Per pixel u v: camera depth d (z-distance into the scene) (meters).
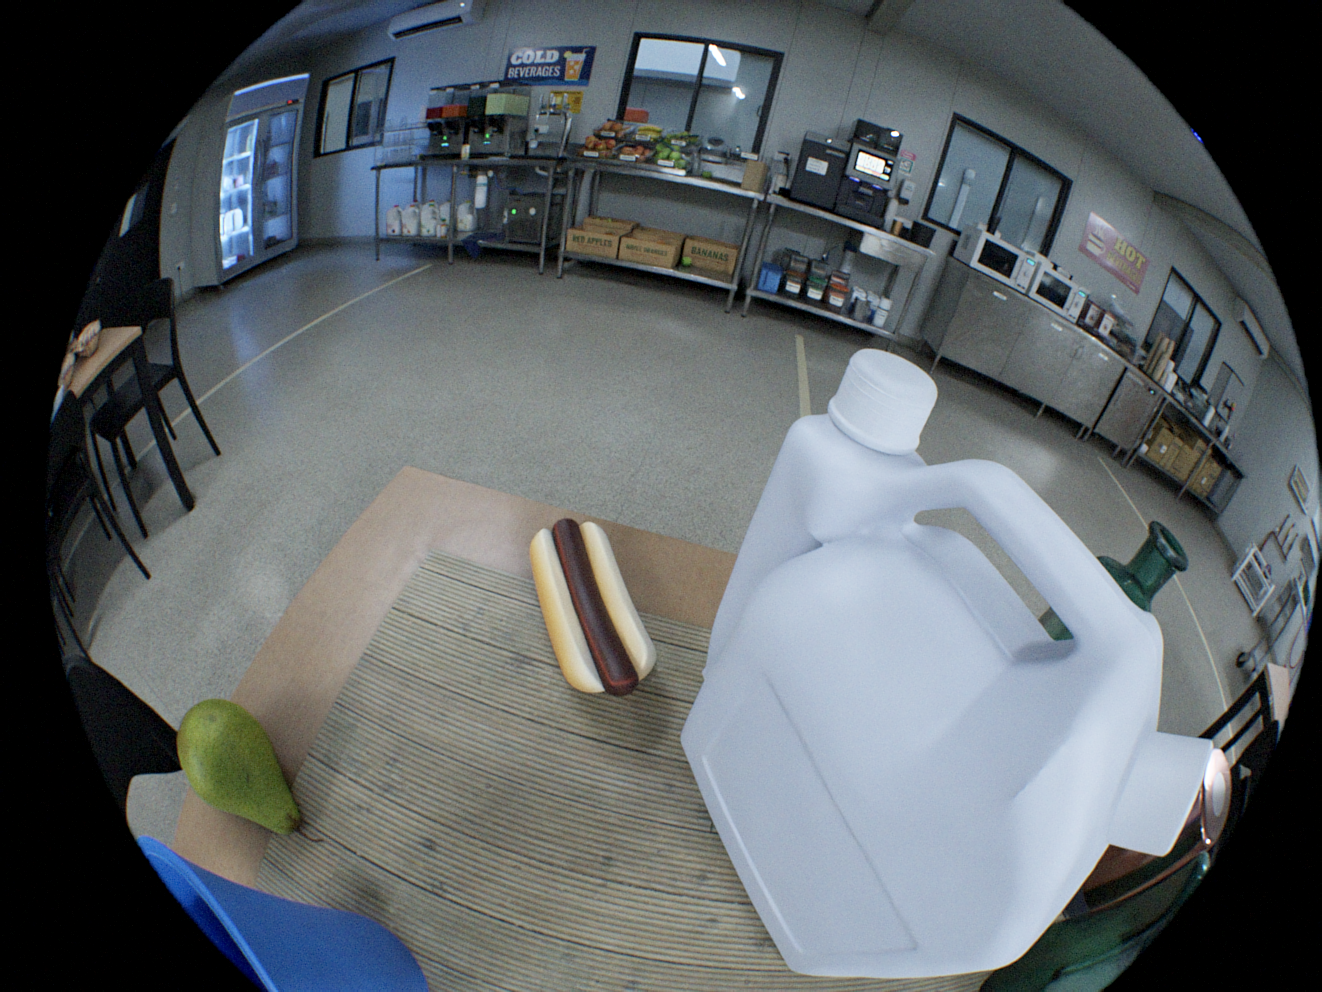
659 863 0.233
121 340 0.565
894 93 2.358
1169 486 3.516
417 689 0.281
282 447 1.424
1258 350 1.938
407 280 2.914
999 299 2.753
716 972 0.183
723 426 2.038
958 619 0.151
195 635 0.814
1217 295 2.114
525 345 2.305
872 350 0.182
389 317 2.384
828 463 0.183
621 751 0.284
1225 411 2.644
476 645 0.318
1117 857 0.170
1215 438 2.765
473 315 2.522
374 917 0.161
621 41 2.409
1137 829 0.068
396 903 0.173
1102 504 2.470
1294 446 1.516
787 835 0.169
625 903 0.211
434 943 0.162
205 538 1.039
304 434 1.503
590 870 0.222
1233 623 1.858
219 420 1.451
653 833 0.247
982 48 1.612
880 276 3.375
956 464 0.148
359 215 3.556
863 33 2.057
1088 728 0.079
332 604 0.310
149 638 0.719
